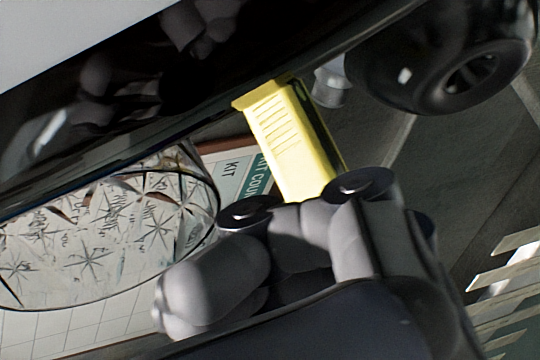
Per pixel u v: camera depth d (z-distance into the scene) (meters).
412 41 0.339
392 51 0.344
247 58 0.161
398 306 0.132
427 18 0.336
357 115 0.532
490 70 0.365
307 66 0.178
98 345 0.646
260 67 0.166
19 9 0.111
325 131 0.312
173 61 0.153
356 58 0.356
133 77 0.152
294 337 0.128
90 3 0.115
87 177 0.178
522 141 0.652
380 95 0.364
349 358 0.127
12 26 0.113
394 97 0.359
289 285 0.187
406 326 0.131
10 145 0.154
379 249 0.151
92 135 0.162
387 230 0.158
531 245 0.520
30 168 0.163
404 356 0.129
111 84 0.151
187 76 0.158
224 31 0.151
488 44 0.340
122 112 0.159
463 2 0.335
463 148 0.603
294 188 0.290
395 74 0.349
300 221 0.171
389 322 0.130
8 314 0.557
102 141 0.165
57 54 0.122
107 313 0.609
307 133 0.294
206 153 0.497
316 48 0.170
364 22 0.170
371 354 0.128
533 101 0.500
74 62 0.143
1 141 0.152
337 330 0.129
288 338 0.128
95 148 0.166
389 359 0.128
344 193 0.170
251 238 0.172
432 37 0.337
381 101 0.373
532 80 0.503
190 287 0.164
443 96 0.363
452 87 0.365
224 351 0.127
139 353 0.697
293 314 0.132
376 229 0.158
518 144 0.653
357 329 0.129
